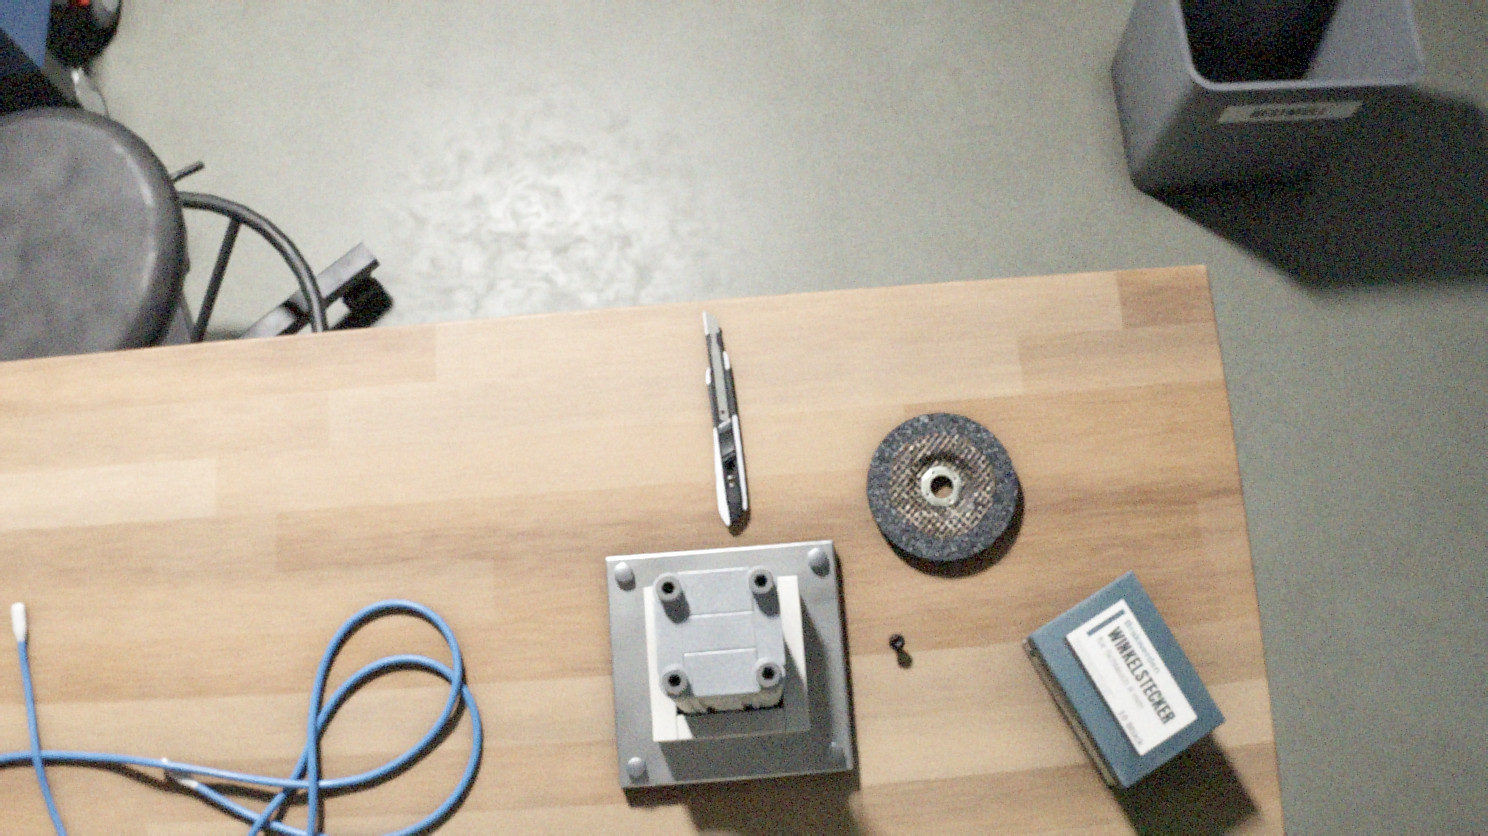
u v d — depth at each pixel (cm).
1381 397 190.1
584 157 200.4
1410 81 162.5
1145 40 181.4
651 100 202.4
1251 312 193.3
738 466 96.9
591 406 98.7
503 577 96.0
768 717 88.5
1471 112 200.4
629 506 97.0
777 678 71.6
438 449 98.1
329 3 207.5
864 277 195.4
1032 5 205.2
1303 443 188.7
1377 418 189.4
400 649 94.9
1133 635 89.2
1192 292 99.9
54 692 94.4
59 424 99.1
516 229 198.0
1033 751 92.5
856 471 97.3
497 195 199.3
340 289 186.0
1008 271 195.3
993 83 202.2
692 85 202.8
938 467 96.5
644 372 99.2
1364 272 194.5
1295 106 169.4
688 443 97.9
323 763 93.1
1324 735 179.3
